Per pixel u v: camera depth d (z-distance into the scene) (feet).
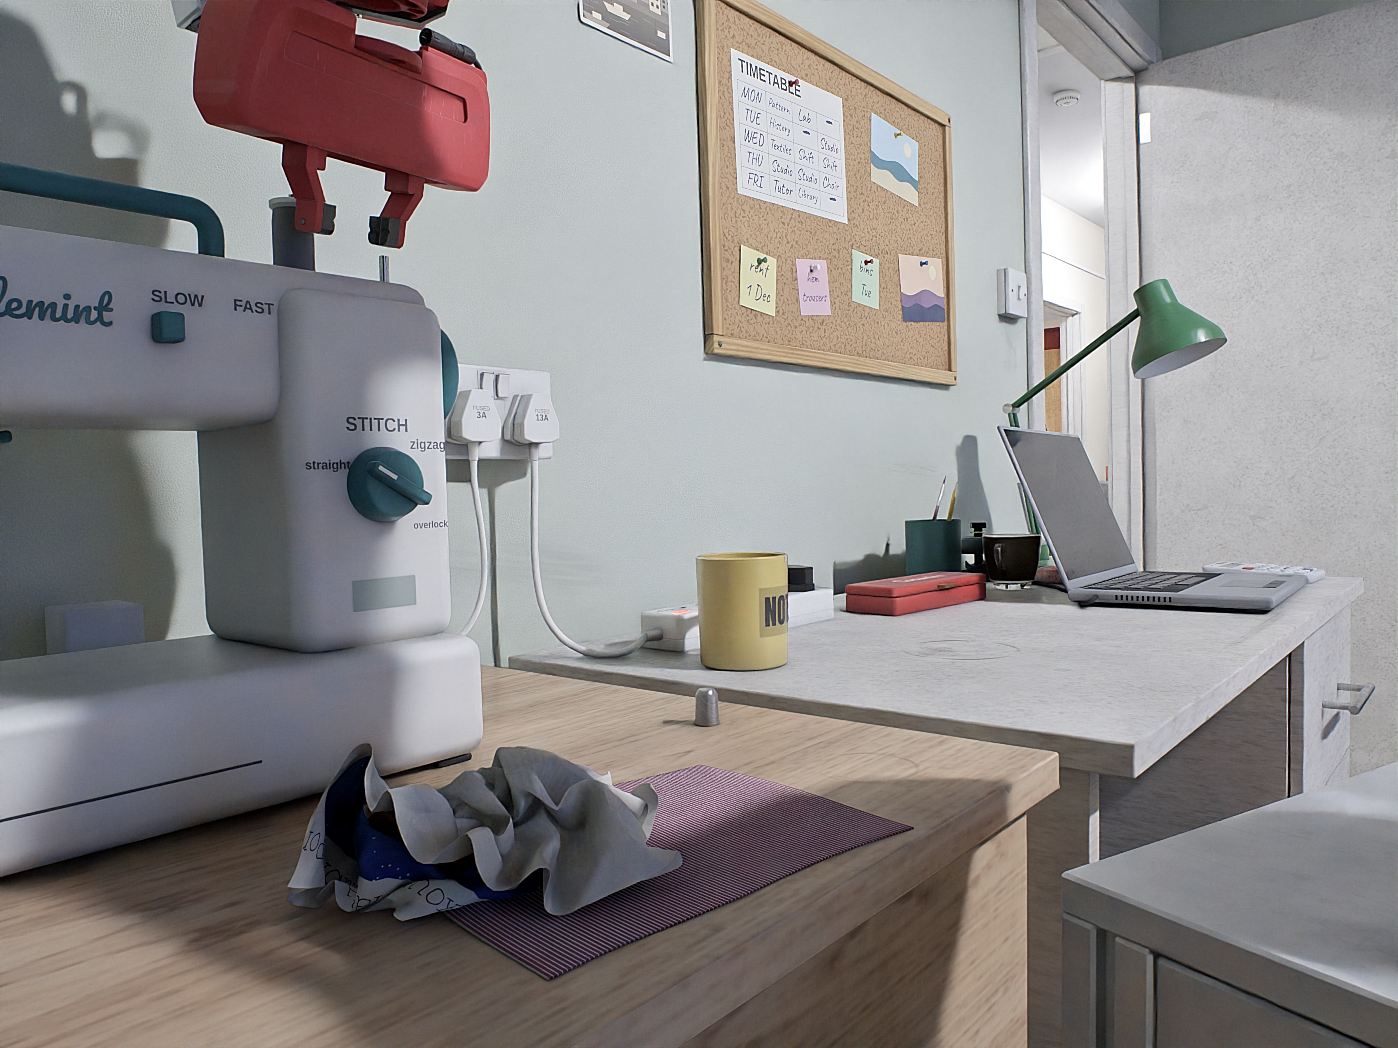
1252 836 1.320
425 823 1.199
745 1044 1.201
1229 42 8.016
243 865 1.393
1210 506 8.317
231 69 1.624
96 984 1.050
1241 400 8.112
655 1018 1.004
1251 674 2.704
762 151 4.181
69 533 2.230
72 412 1.486
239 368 1.652
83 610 1.929
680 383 3.836
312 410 1.710
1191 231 8.302
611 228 3.546
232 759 1.538
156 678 1.526
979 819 1.590
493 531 3.153
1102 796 4.169
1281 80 7.778
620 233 3.581
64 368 1.450
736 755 1.905
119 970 1.081
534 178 3.272
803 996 1.296
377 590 1.804
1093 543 4.414
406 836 1.169
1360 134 7.438
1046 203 20.135
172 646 1.862
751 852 1.391
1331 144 7.572
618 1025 0.963
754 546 4.203
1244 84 7.961
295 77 1.715
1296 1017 0.980
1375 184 7.392
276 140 1.818
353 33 1.771
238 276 1.652
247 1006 1.000
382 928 1.179
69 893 1.300
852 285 4.731
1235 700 3.815
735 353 4.013
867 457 4.906
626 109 3.600
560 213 3.361
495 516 3.159
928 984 1.566
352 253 2.769
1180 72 8.286
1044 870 2.058
